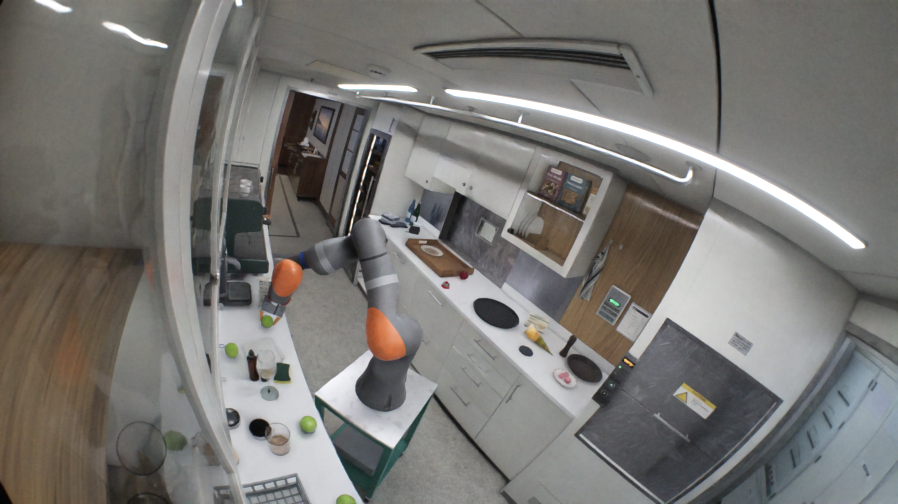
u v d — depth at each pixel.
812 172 0.225
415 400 1.225
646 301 1.588
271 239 3.478
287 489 0.554
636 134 0.655
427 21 0.465
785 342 0.576
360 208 3.344
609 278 1.785
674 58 0.259
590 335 1.855
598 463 1.071
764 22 0.104
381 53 0.823
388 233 2.742
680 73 0.283
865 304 0.286
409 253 2.491
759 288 0.687
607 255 1.804
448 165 2.531
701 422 0.787
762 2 0.088
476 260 2.846
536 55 0.454
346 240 1.136
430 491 1.409
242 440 0.619
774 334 0.617
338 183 4.300
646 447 0.940
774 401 0.568
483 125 2.266
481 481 1.578
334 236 3.600
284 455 0.654
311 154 5.232
